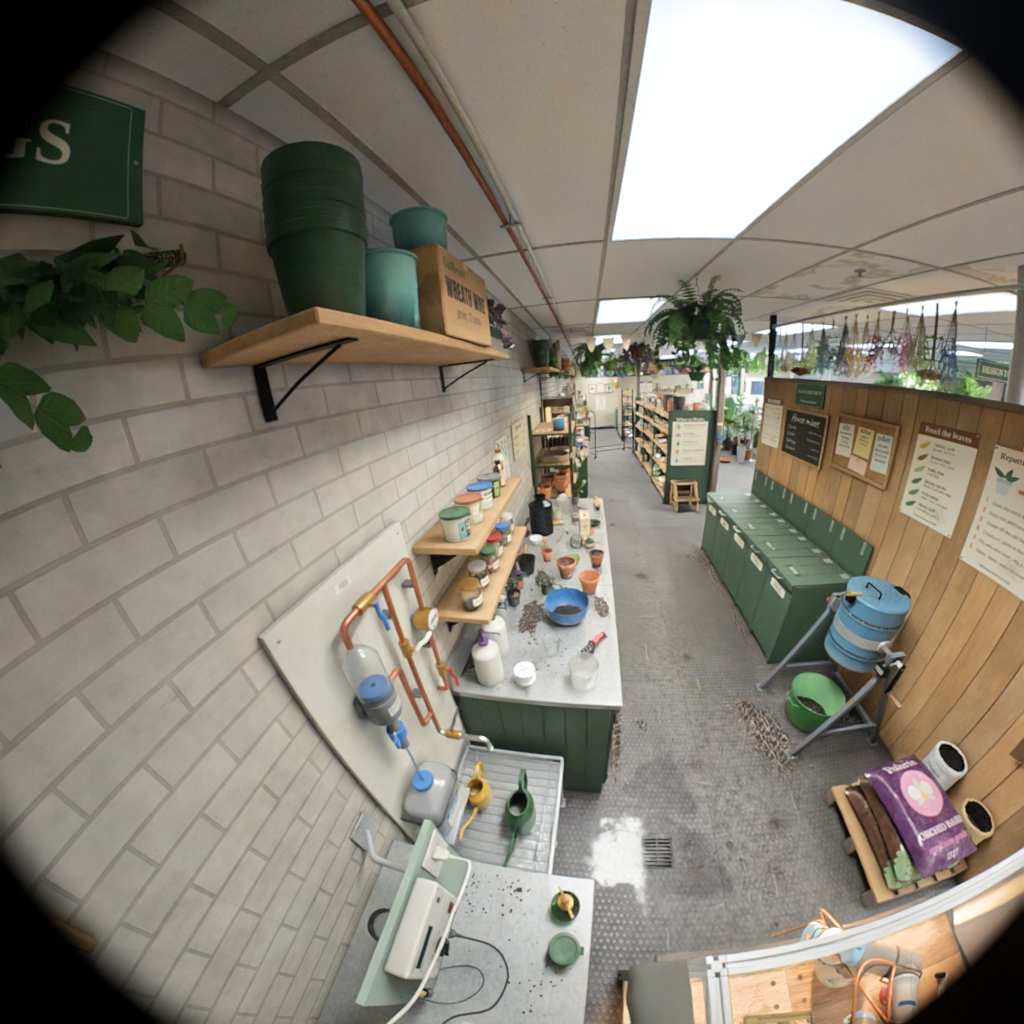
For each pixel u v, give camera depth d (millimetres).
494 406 2101
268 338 368
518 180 781
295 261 359
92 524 260
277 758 501
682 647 2503
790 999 312
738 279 1744
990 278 794
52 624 200
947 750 901
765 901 886
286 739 532
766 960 220
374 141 527
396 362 931
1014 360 726
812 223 895
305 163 302
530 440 3309
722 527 3222
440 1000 403
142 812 241
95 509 264
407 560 932
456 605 1242
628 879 1125
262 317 505
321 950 423
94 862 147
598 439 11251
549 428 3586
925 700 1148
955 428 1071
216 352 388
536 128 560
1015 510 763
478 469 1788
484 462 1893
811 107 368
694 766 1606
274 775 484
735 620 2688
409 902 434
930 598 1232
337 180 338
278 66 261
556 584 2036
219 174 343
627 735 1871
